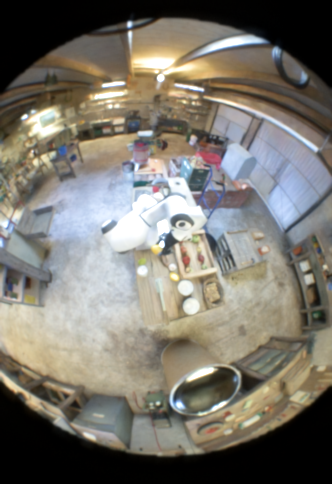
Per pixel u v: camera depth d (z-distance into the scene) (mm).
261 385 438
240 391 740
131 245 565
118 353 1156
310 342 533
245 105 2316
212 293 950
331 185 1023
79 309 1354
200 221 534
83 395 548
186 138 4334
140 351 1220
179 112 4153
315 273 1358
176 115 4283
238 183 2152
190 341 1276
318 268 1300
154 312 836
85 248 1807
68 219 2015
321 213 1427
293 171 1942
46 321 1109
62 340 1045
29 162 1868
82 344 1108
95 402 480
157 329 1405
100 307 1434
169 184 1327
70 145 2197
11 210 1878
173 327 1439
